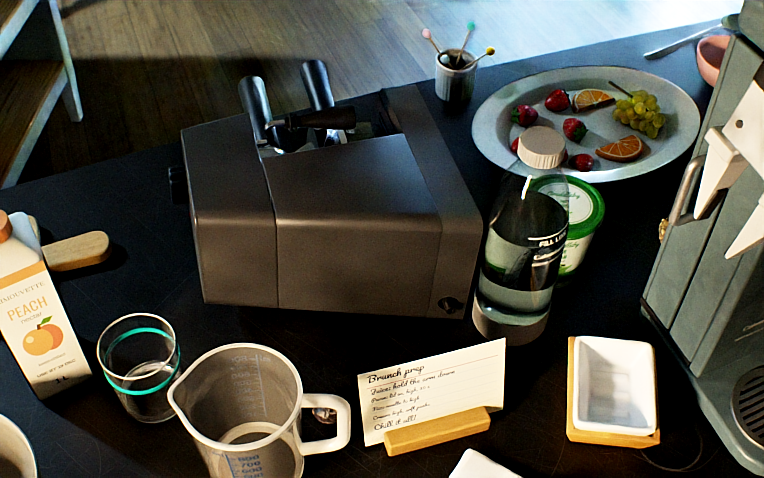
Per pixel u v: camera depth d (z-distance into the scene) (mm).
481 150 1137
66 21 3074
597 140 1183
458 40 2972
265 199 861
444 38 2979
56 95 2432
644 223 1082
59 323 824
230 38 2973
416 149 924
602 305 988
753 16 653
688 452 851
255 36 2981
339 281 910
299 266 892
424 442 848
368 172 895
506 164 1120
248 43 2950
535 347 946
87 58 2898
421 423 853
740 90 697
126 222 1073
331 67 2850
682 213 832
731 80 705
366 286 917
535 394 903
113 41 2970
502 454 853
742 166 579
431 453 854
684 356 896
